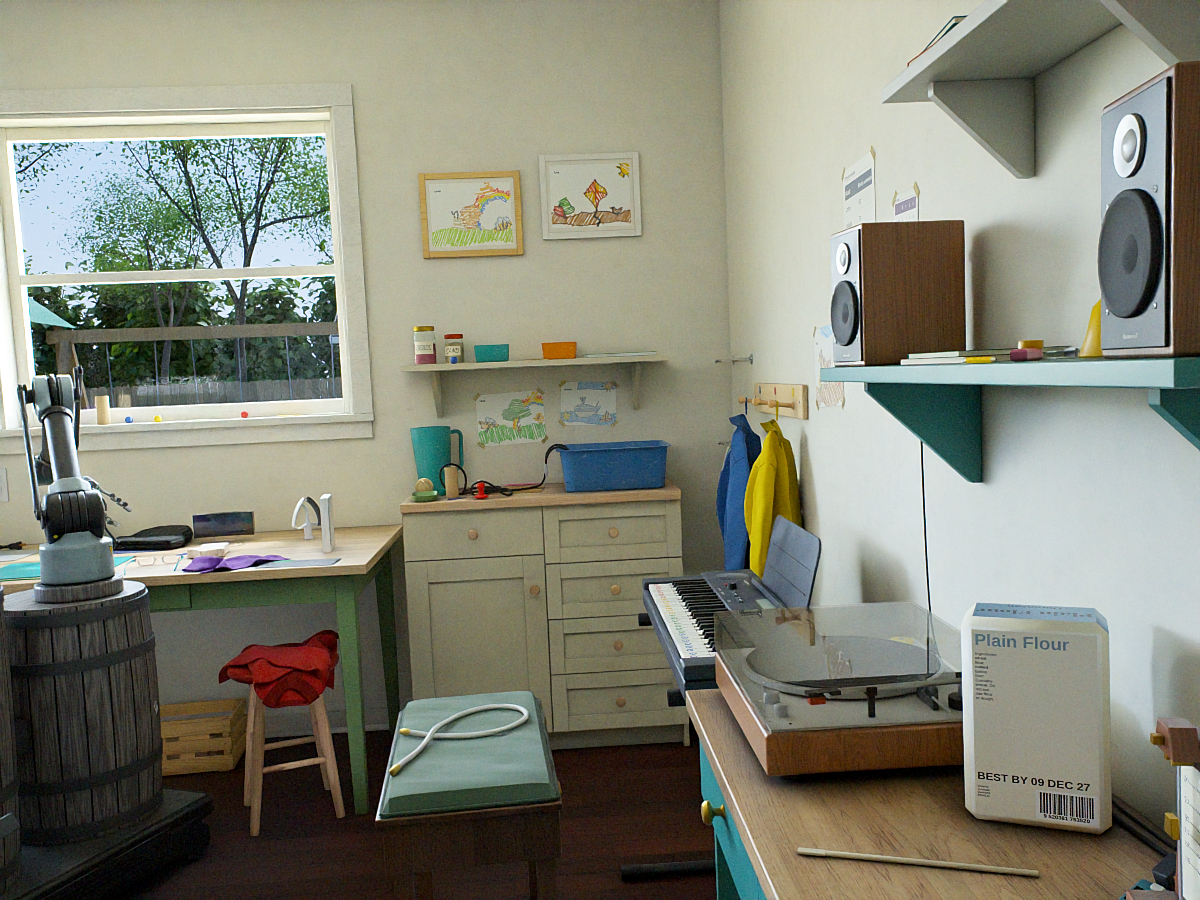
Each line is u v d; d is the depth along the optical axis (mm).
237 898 2596
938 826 1191
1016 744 1171
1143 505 1191
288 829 2979
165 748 3426
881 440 2106
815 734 1314
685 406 3780
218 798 3230
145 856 2627
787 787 1316
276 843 2893
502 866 2692
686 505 3808
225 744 3449
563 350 3621
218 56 3595
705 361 3771
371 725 3790
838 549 2464
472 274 3700
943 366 1173
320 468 3723
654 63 3679
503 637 3409
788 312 2849
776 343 3015
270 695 2852
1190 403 843
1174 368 747
